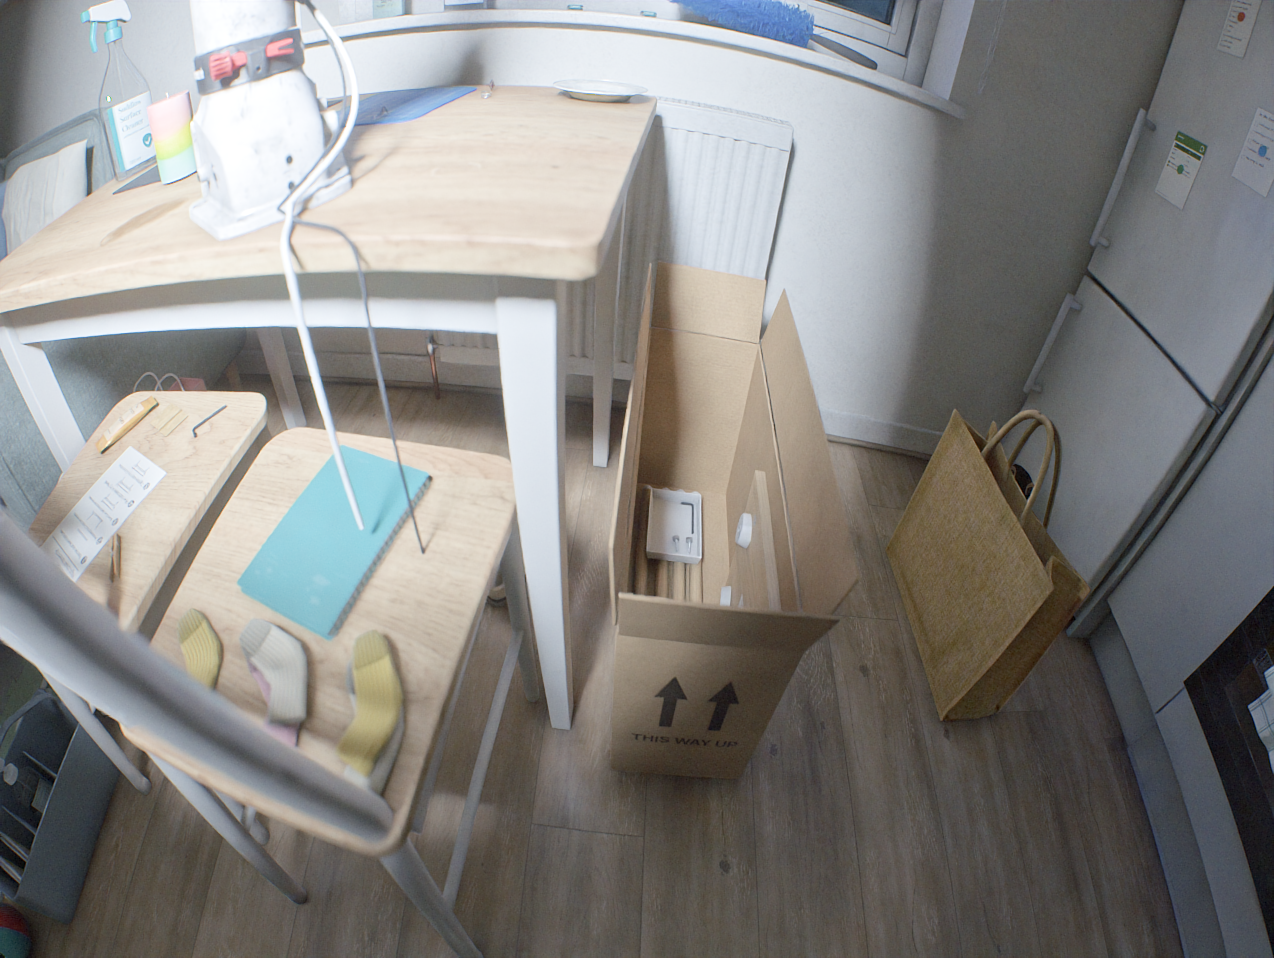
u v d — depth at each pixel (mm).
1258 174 558
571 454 1334
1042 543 867
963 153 1012
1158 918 752
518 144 515
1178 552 885
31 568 78
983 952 731
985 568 932
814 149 1044
